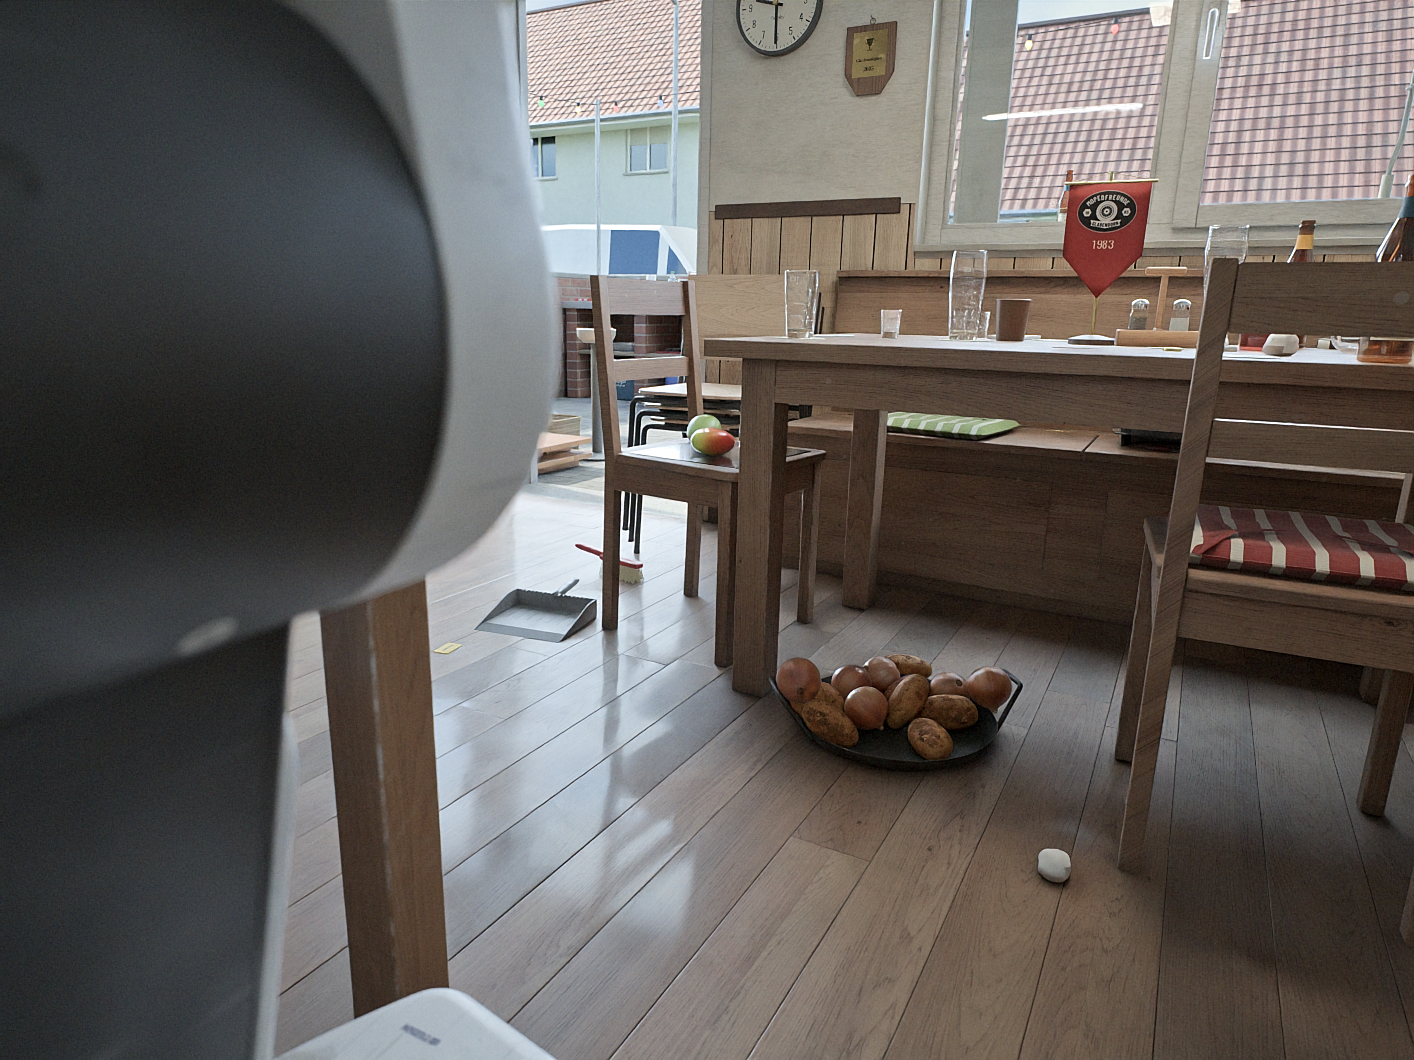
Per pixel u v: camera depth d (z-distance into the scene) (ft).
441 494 0.679
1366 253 7.544
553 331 0.726
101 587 0.470
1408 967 3.744
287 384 0.515
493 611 7.662
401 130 0.608
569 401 25.395
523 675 6.517
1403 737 5.820
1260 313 3.570
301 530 0.573
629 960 3.691
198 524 0.499
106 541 0.455
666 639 7.277
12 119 0.393
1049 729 5.830
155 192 0.443
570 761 5.295
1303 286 3.480
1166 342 5.834
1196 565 4.177
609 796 4.924
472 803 4.828
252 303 0.488
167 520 0.480
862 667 6.126
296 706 5.939
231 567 0.543
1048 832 4.667
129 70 0.450
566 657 6.866
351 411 0.562
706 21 9.989
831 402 5.528
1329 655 3.844
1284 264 3.485
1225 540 4.127
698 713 5.957
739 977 3.609
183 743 0.697
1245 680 6.688
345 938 3.785
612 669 6.651
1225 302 3.612
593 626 7.543
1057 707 6.160
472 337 0.642
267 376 0.502
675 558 9.640
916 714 5.690
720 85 10.079
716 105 10.151
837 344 5.264
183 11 0.505
